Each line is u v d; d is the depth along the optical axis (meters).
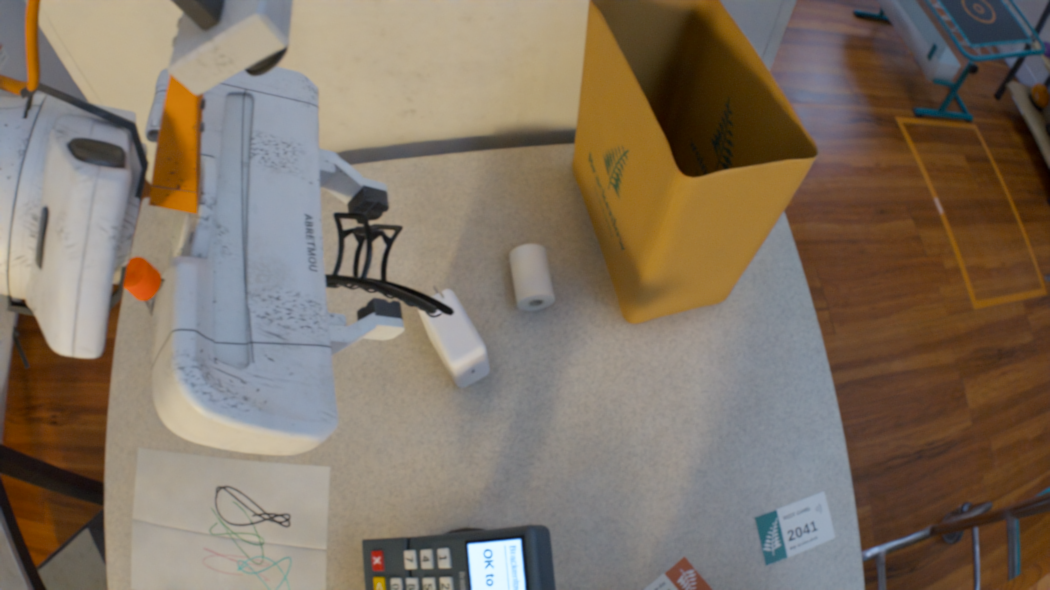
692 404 0.589
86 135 0.176
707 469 0.560
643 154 0.457
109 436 0.581
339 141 0.728
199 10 0.137
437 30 0.584
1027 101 1.641
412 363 0.615
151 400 0.600
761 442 0.568
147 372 0.614
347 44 0.586
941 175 1.603
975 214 1.539
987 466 1.198
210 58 0.147
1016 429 1.230
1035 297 1.403
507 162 0.718
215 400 0.204
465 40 0.601
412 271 0.660
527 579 0.375
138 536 0.532
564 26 0.593
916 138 1.668
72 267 0.149
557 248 0.667
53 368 1.395
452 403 0.597
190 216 0.236
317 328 0.255
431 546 0.425
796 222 1.529
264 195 0.263
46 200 0.162
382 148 0.751
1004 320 1.377
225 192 0.252
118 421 0.589
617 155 0.524
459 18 0.573
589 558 0.528
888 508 1.189
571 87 0.681
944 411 1.279
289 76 0.300
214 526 0.542
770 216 0.470
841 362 1.357
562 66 0.648
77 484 0.871
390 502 0.556
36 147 0.166
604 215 0.617
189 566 0.522
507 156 0.721
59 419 1.330
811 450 0.561
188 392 0.198
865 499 1.206
